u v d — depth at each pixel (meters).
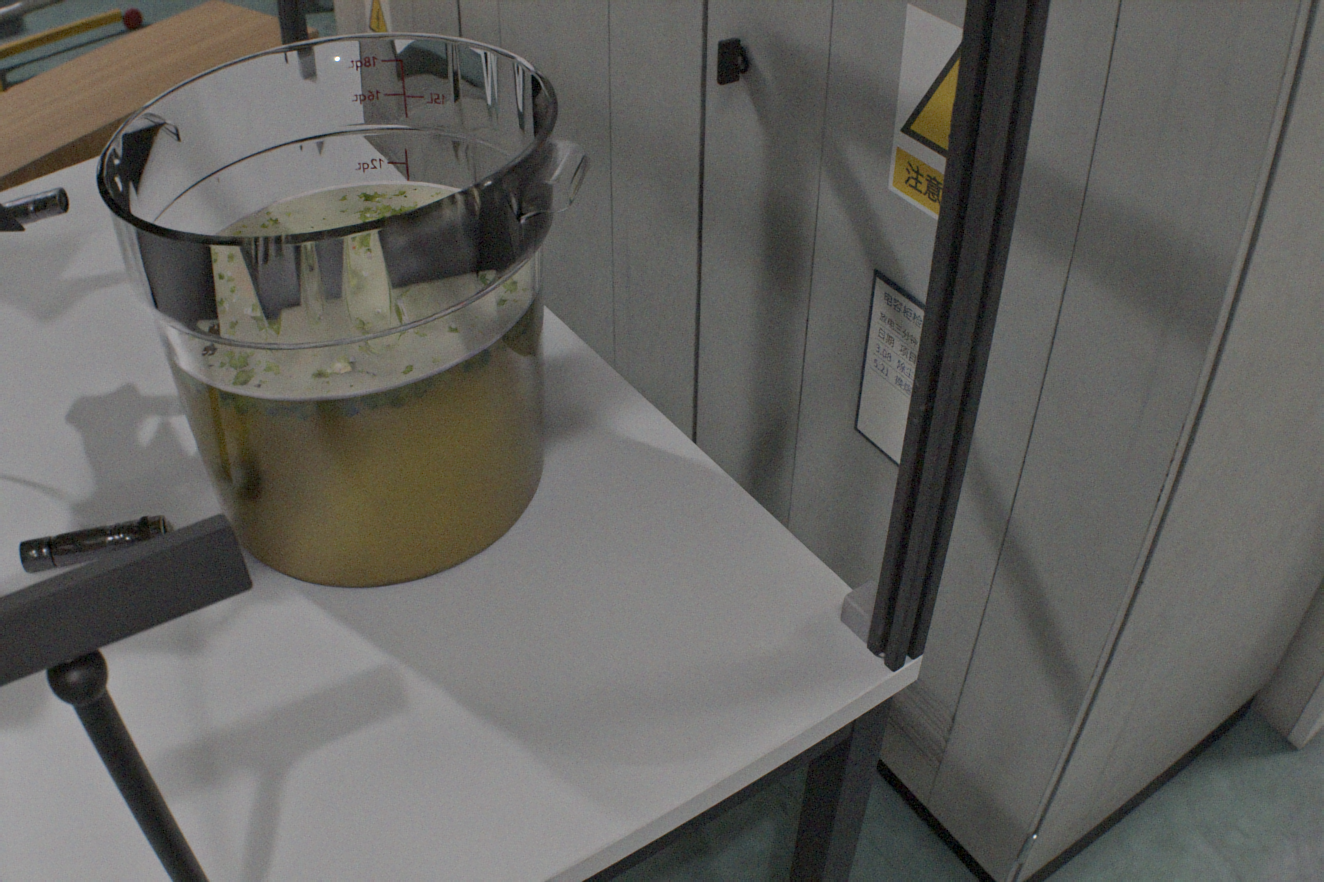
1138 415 0.997
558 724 0.785
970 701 1.367
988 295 0.637
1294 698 1.702
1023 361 1.102
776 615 0.861
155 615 0.448
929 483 0.710
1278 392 1.042
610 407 1.038
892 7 1.076
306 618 0.849
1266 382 1.009
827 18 1.162
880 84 1.133
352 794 0.736
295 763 0.752
